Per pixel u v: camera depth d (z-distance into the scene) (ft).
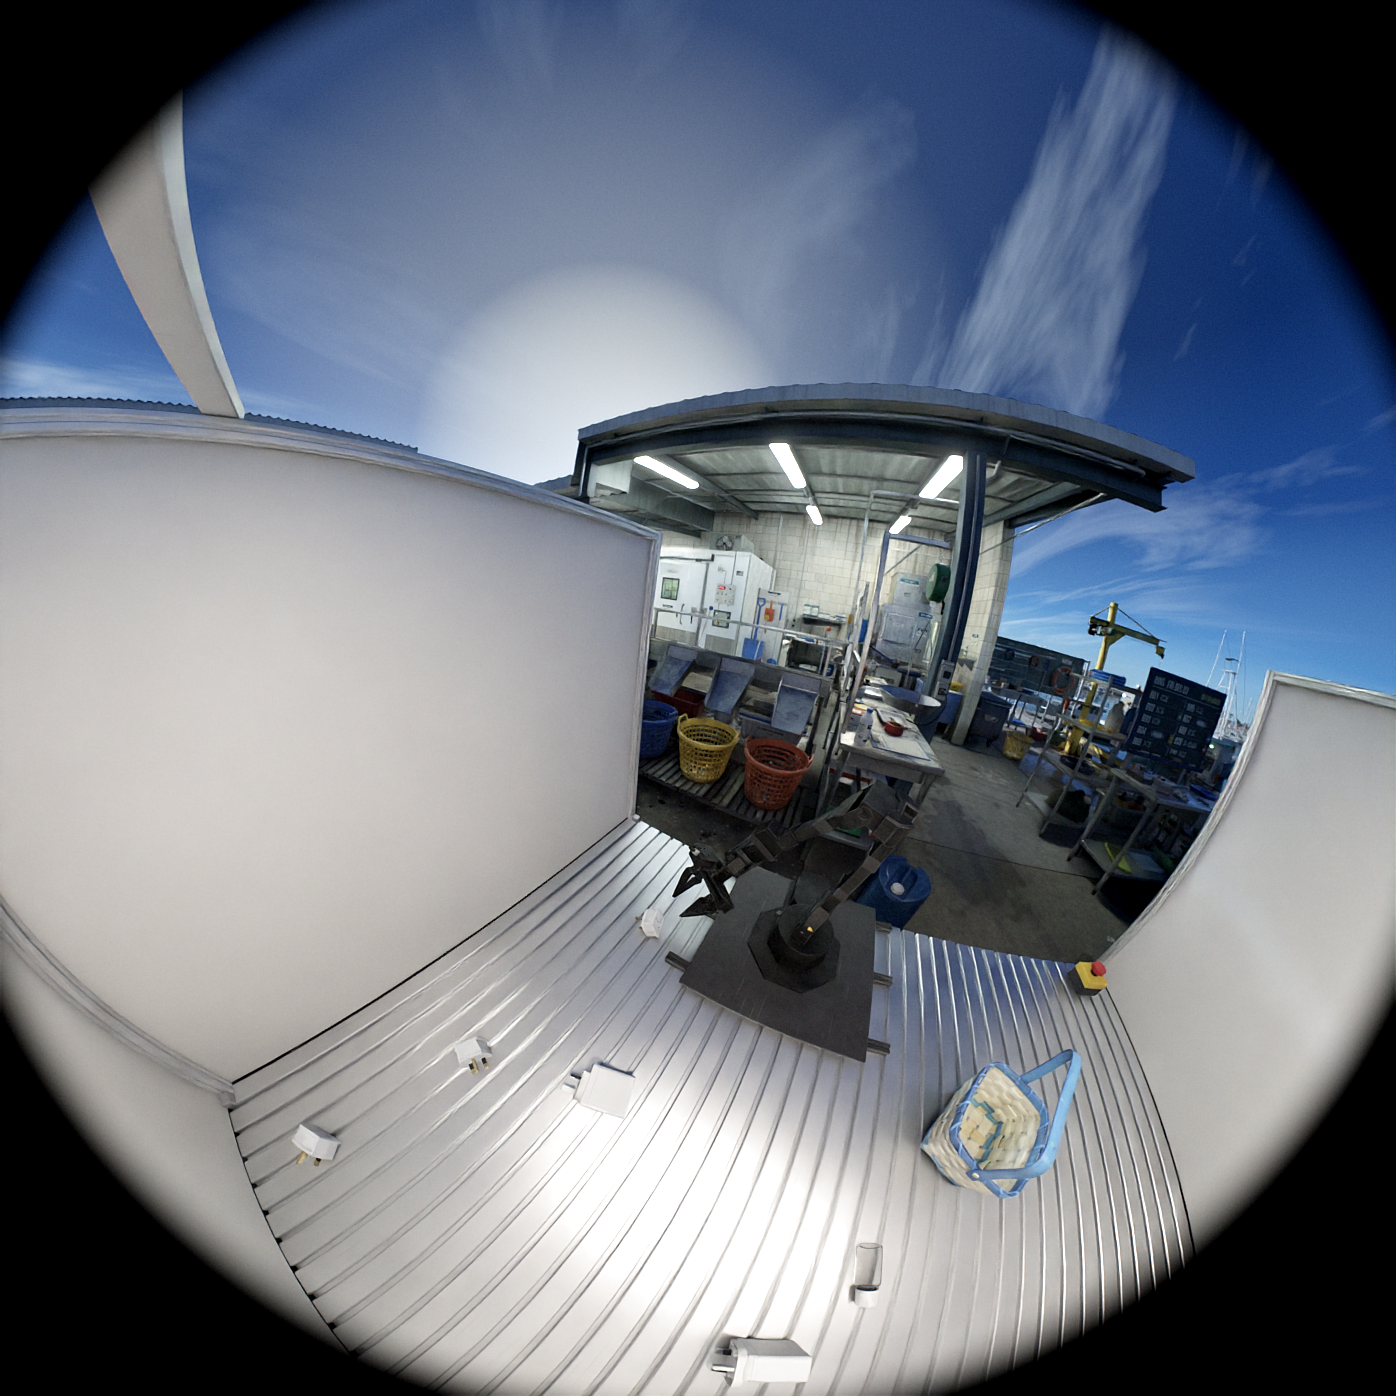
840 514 18.372
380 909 0.856
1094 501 4.193
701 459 11.573
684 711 9.619
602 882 2.081
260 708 0.486
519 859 1.704
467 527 1.076
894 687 4.732
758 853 1.771
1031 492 6.421
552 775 1.890
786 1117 0.611
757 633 16.439
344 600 0.714
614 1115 0.570
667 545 25.985
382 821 0.915
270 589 0.477
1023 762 10.002
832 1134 0.492
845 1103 0.635
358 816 0.817
